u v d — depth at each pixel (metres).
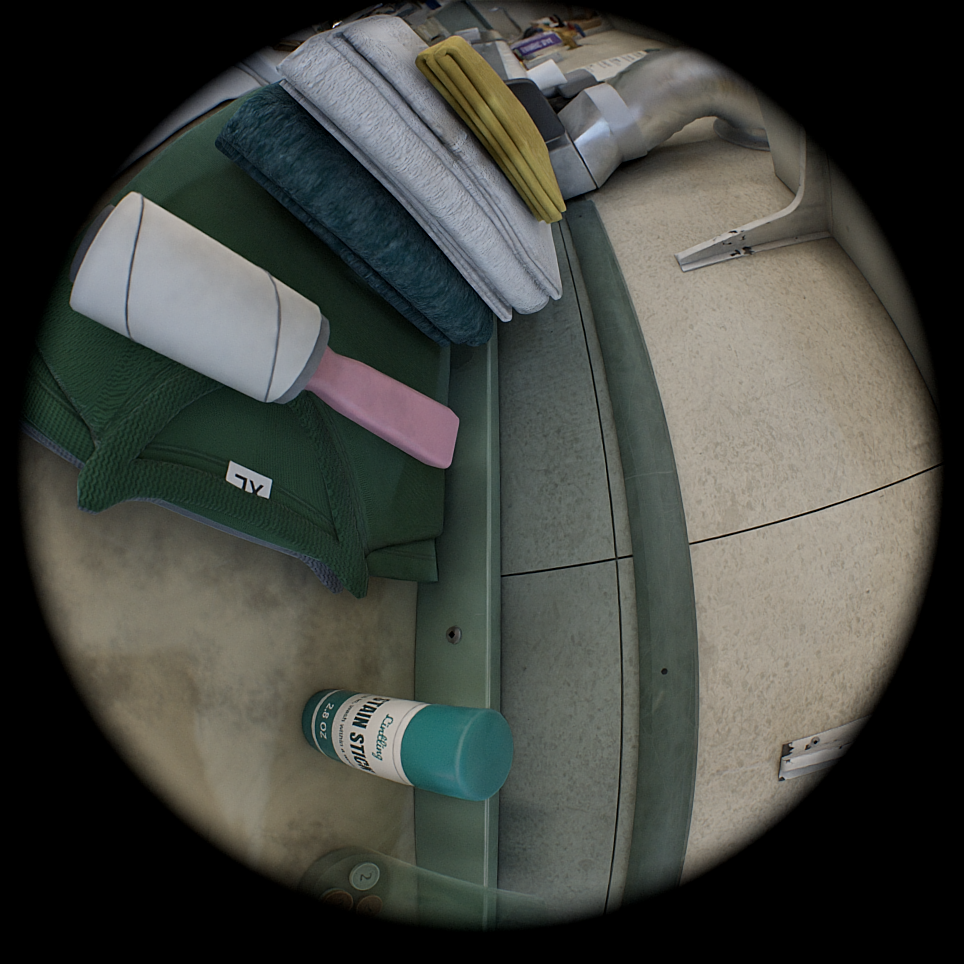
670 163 0.343
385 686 0.236
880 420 0.163
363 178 0.181
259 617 0.179
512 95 0.205
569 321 0.331
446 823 0.198
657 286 0.296
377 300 0.273
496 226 0.209
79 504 0.093
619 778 0.180
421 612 0.278
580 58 0.677
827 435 0.186
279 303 0.131
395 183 0.191
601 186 0.384
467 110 0.154
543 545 0.269
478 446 0.307
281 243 0.203
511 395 0.334
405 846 0.192
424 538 0.260
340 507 0.210
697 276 0.278
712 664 0.182
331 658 0.209
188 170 0.137
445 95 0.149
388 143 0.151
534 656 0.241
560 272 0.361
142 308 0.092
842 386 0.186
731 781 0.142
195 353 0.116
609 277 0.317
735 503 0.210
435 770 0.130
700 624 0.196
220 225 0.162
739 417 0.225
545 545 0.268
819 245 0.218
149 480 0.122
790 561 0.178
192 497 0.140
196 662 0.140
